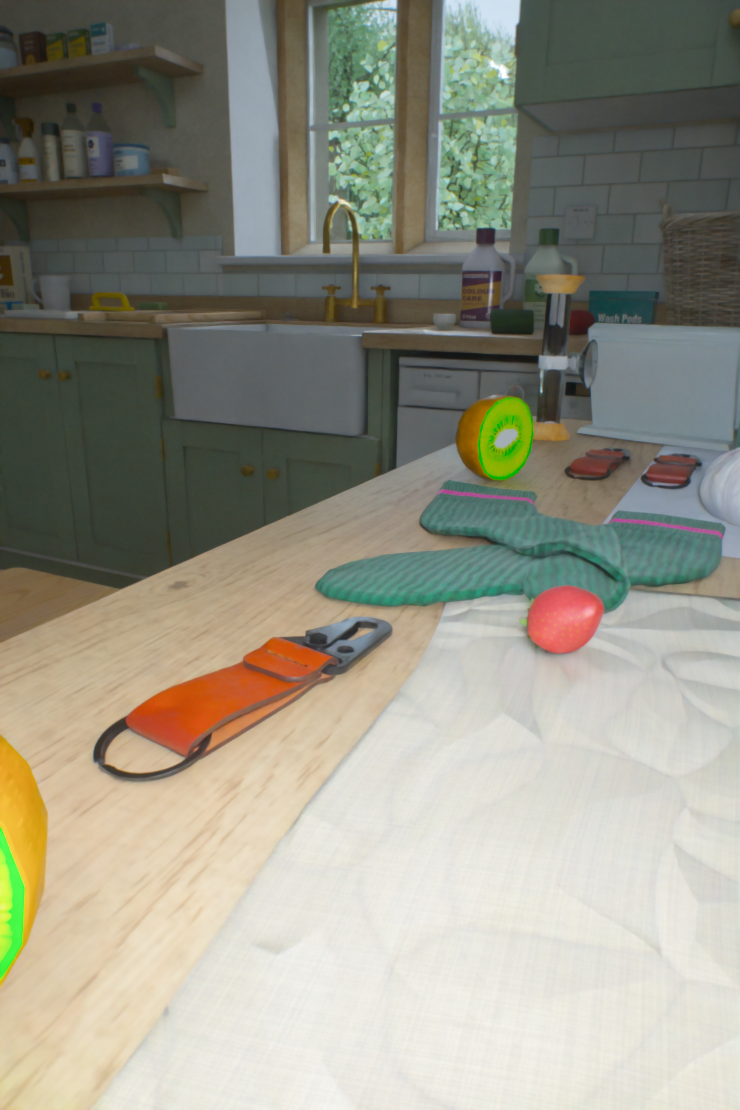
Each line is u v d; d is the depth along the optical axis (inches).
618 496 19.07
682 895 6.30
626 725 8.80
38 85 110.43
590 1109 4.63
